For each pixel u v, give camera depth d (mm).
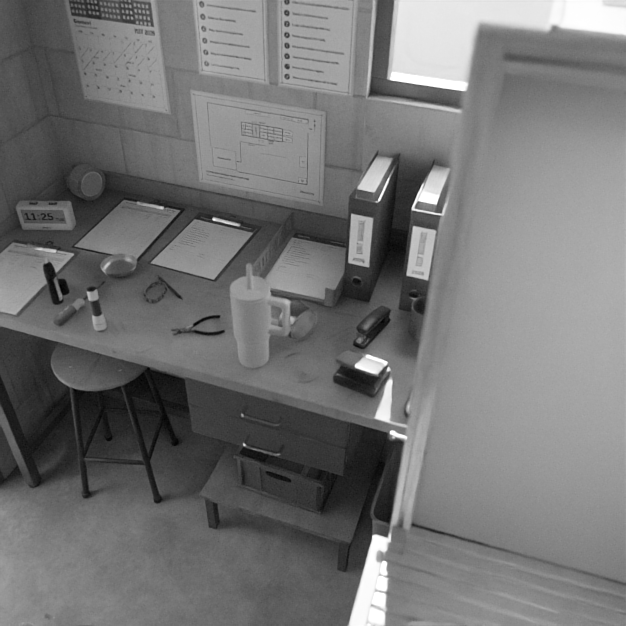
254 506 2136
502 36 748
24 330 1755
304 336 1714
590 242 912
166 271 1933
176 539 2259
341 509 2136
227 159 2087
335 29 1731
